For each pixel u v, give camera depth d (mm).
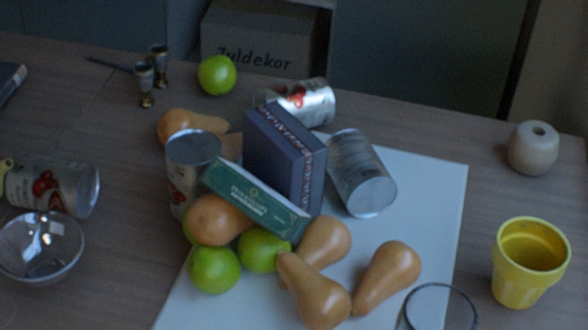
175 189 1007
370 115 1263
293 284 898
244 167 1088
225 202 905
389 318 932
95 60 1336
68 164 1004
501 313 946
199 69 1255
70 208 992
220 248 923
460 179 1148
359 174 1029
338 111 1266
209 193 1009
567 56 1621
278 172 998
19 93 1257
